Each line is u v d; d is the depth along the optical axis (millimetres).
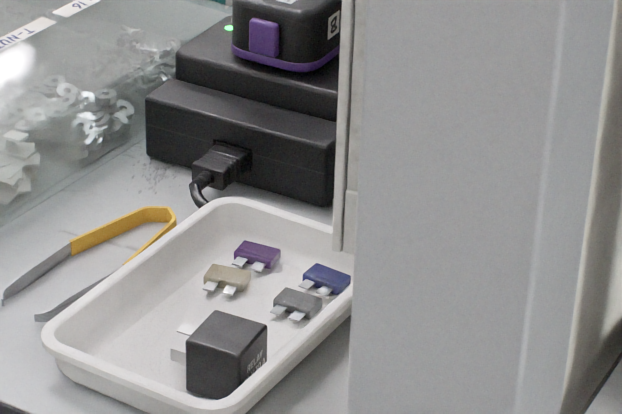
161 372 681
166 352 694
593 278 561
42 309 724
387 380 528
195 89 836
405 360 520
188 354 658
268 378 652
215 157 805
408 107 477
